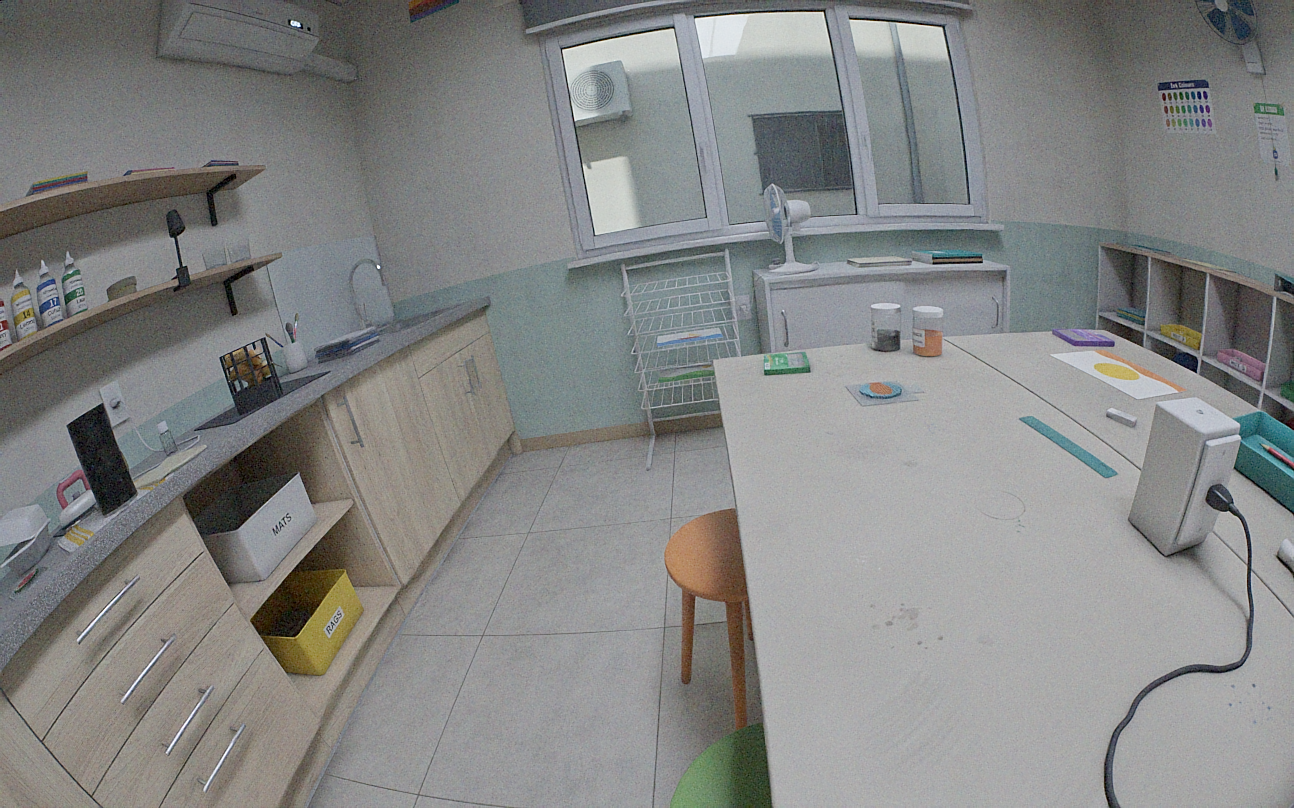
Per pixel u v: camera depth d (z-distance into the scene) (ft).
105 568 1.738
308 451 4.420
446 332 6.824
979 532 1.604
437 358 6.527
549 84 6.581
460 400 7.125
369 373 4.972
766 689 1.237
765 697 1.214
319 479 4.562
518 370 8.738
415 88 6.455
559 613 5.259
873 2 5.548
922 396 2.757
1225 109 2.833
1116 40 4.489
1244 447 1.324
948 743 0.957
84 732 1.236
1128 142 5.601
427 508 5.933
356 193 7.016
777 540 1.809
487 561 6.341
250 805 2.361
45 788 0.758
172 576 2.294
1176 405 1.149
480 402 7.801
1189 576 1.072
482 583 5.923
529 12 5.739
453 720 4.051
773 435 2.599
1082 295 7.339
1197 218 4.563
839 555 1.668
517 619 5.252
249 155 4.441
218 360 4.370
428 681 4.517
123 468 1.975
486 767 3.575
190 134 3.335
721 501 6.778
